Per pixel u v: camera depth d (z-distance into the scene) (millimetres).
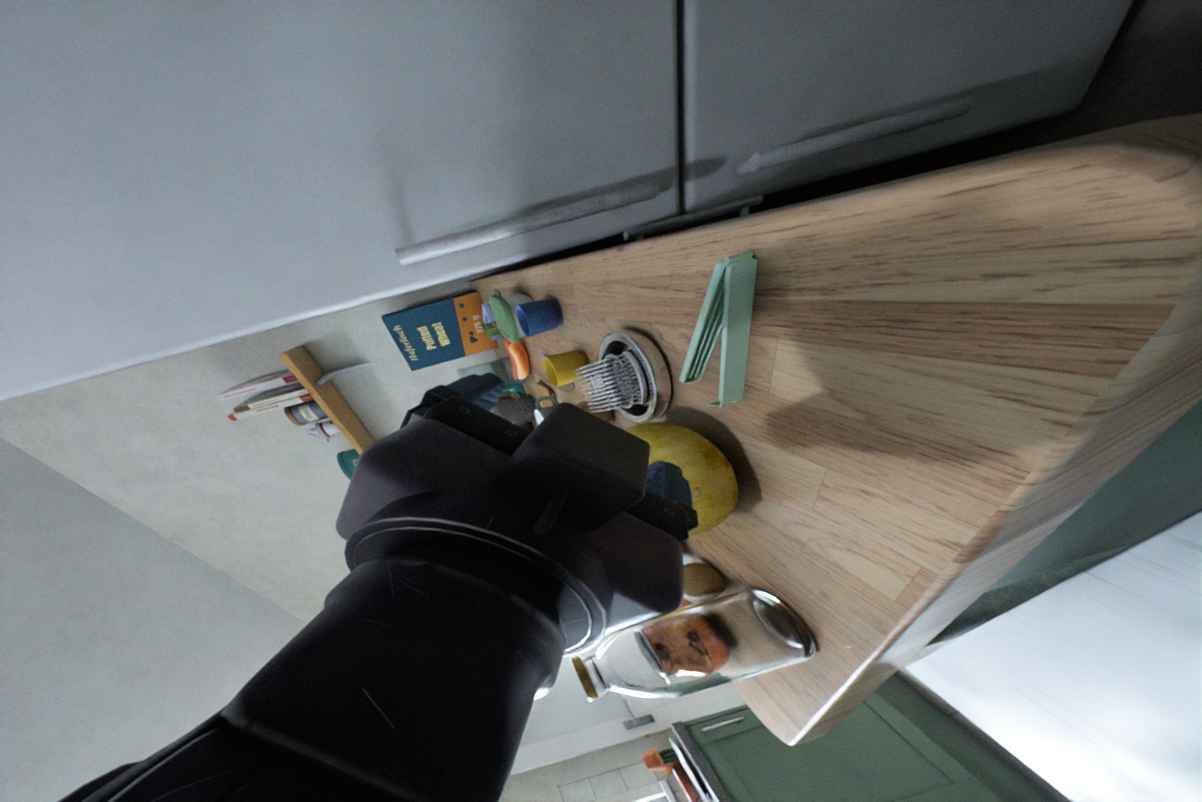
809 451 214
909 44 462
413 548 83
